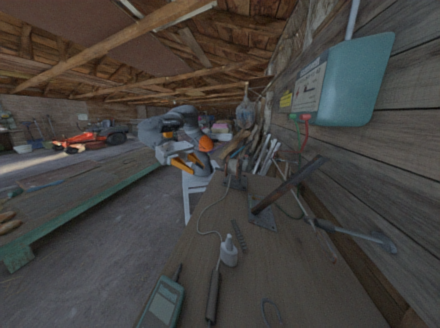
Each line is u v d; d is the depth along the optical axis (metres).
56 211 0.869
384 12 0.229
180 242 0.345
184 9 0.775
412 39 0.188
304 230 0.372
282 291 0.246
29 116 3.577
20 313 0.550
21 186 1.573
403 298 0.195
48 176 1.819
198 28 1.711
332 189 0.335
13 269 0.696
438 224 0.153
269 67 1.569
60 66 1.668
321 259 0.298
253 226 0.389
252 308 0.225
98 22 0.955
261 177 0.687
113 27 1.012
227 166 0.605
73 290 0.619
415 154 0.177
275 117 1.021
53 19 0.917
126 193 1.389
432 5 0.169
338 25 0.348
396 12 0.210
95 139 3.472
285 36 0.906
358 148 0.266
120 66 3.654
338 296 0.238
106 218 1.054
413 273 0.172
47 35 2.251
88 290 0.618
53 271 0.698
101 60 3.168
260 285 0.255
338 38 0.345
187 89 3.484
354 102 0.248
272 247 0.327
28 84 2.409
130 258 0.753
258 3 0.940
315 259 0.298
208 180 0.877
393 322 0.270
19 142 3.171
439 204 0.153
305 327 0.204
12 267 0.692
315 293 0.242
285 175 0.760
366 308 0.222
